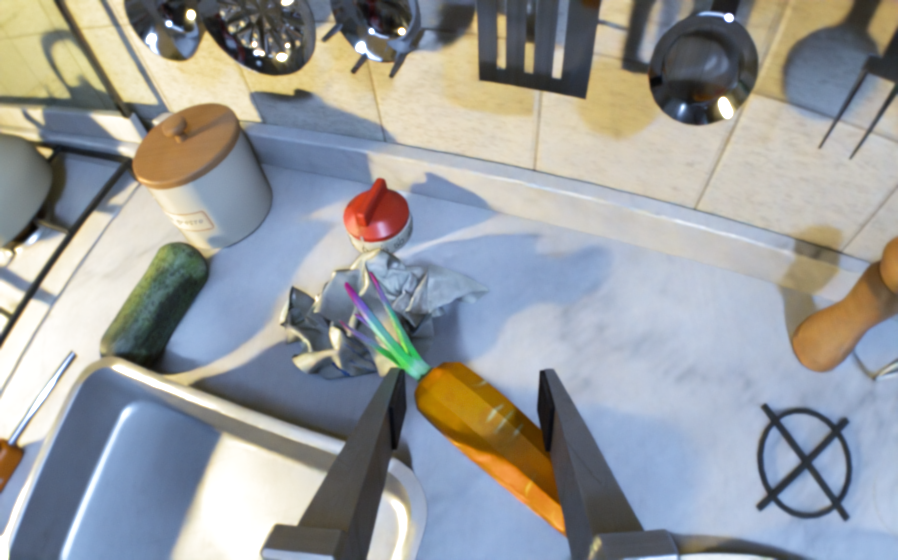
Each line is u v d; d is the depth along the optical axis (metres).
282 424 0.319
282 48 0.317
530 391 0.382
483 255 0.451
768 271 0.403
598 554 0.104
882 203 0.311
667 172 0.384
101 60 0.488
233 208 0.443
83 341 0.433
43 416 0.391
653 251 0.442
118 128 0.531
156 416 0.385
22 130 0.621
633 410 0.367
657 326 0.402
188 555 0.323
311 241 0.474
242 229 0.468
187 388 0.336
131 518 0.338
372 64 0.393
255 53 0.326
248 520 0.337
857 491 0.308
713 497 0.325
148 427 0.380
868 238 0.345
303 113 0.474
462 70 0.370
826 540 0.294
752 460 0.335
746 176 0.354
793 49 0.253
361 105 0.440
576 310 0.416
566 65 0.263
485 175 0.437
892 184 0.293
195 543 0.328
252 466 0.360
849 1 0.209
